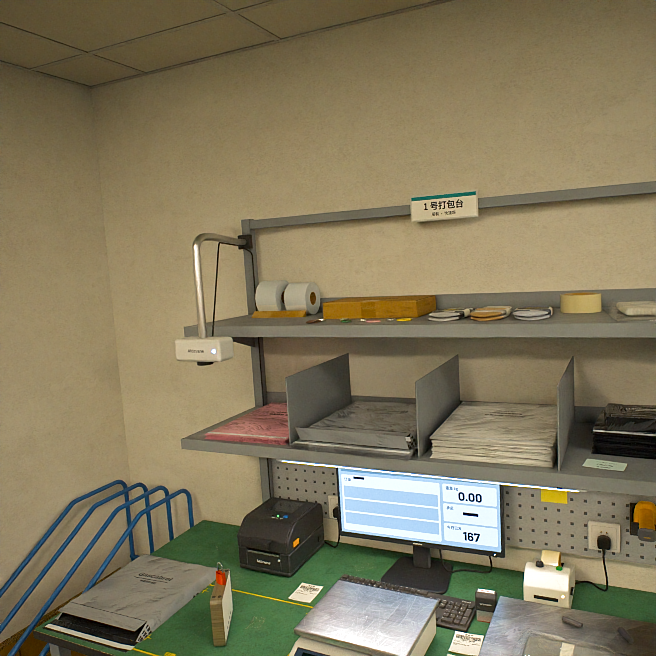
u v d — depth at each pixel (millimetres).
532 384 1872
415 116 1922
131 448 2642
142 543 2687
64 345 2363
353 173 2037
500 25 1779
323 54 2029
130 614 1773
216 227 2302
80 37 1946
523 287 1847
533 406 1807
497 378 1916
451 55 1851
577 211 1755
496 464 1490
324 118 2056
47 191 2296
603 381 1783
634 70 1647
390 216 1955
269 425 1921
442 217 1862
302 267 2165
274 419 1992
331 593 1677
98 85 2441
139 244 2476
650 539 1581
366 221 2039
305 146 2100
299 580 1968
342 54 2000
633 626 1487
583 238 1757
